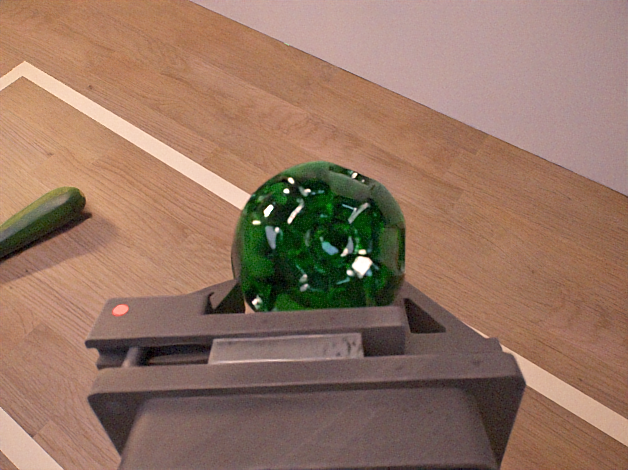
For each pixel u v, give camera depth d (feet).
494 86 2.298
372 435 0.332
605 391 1.823
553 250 2.153
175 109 2.667
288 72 2.817
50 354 1.933
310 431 0.338
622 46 1.834
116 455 1.730
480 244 2.176
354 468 0.316
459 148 2.484
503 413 0.378
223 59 2.888
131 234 2.232
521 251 2.153
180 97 2.718
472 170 2.405
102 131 2.586
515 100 2.286
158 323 0.422
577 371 1.865
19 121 2.636
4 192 2.375
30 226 2.116
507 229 2.216
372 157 2.460
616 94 1.981
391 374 0.358
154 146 2.522
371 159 2.453
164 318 0.427
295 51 2.918
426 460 0.314
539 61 2.074
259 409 0.356
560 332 1.950
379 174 2.400
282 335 0.408
